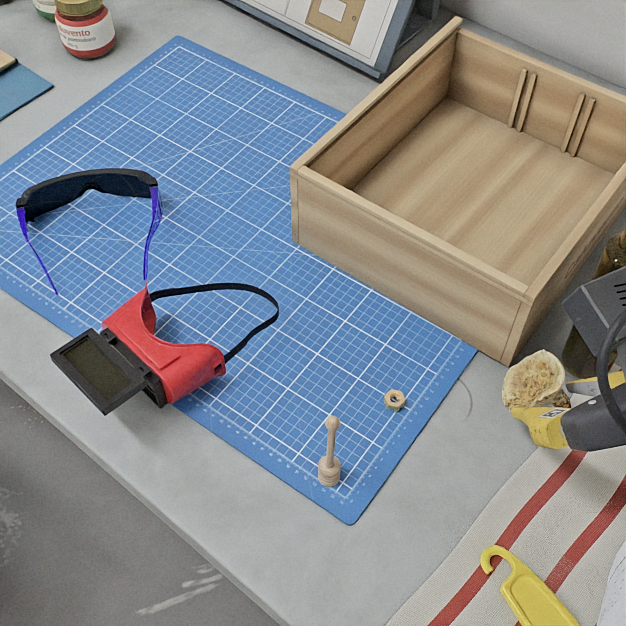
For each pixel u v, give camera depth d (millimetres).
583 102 910
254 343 817
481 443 752
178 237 902
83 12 1040
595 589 672
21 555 1549
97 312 841
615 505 715
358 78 1072
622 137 909
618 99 881
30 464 1662
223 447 751
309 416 767
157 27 1140
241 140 997
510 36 1123
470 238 889
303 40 1097
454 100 1028
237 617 1478
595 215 763
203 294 854
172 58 1094
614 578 289
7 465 1661
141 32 1133
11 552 1553
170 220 918
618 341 537
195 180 956
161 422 767
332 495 719
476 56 961
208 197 939
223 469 738
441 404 777
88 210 927
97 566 1536
